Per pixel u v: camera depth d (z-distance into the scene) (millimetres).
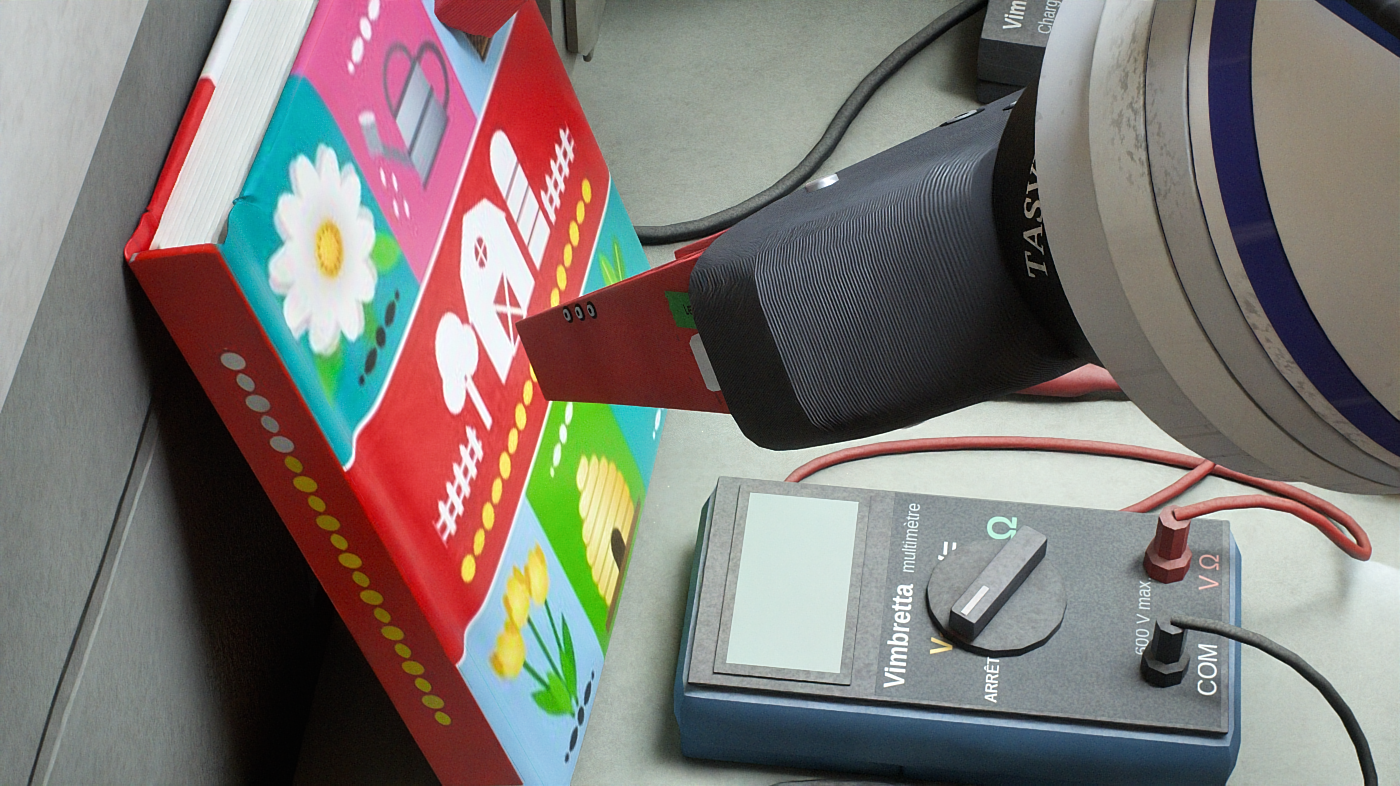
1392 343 383
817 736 738
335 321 633
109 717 621
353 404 643
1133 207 410
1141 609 747
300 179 621
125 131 597
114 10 376
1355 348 389
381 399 652
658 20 938
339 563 664
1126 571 755
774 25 936
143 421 628
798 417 483
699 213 883
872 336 477
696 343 500
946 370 476
